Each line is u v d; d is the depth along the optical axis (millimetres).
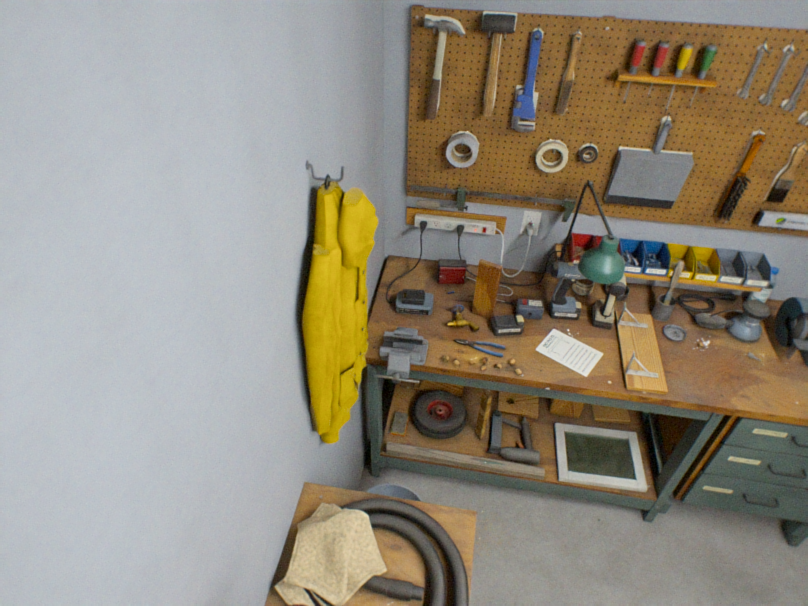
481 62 1928
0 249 482
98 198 598
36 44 492
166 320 766
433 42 1913
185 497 891
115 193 625
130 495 733
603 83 1903
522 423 2716
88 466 639
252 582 1283
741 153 1977
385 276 2482
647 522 2604
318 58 1275
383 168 2289
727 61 1792
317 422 1588
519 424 2721
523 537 2550
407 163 2266
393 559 1481
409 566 1468
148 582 809
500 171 2188
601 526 2589
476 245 2475
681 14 1751
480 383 2170
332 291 1329
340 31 1422
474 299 2259
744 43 1750
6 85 467
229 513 1088
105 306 632
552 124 2028
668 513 2637
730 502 2351
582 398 2123
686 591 2383
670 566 2459
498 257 2497
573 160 2105
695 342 2197
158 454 791
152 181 692
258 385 1157
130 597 765
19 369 520
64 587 624
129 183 647
